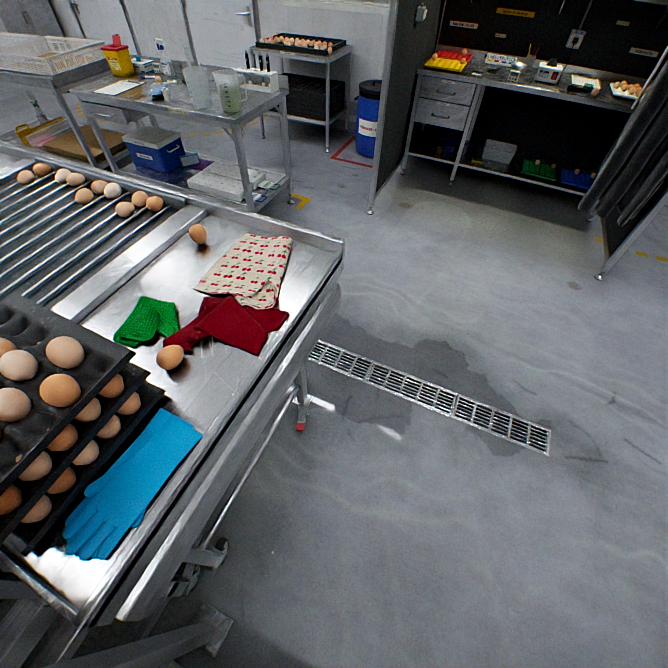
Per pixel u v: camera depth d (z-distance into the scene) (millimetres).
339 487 1530
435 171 3395
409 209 2949
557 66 2427
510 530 1426
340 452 1630
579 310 2235
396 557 1363
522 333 2104
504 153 3197
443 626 1224
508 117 3112
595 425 1727
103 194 1063
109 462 549
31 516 451
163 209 992
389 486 1536
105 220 956
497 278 2416
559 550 1378
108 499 506
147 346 696
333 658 1165
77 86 2558
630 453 1635
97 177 1074
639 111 1697
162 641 833
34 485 445
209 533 1114
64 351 470
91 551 464
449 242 2666
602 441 1674
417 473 1573
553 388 1862
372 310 2204
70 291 792
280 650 1176
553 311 2225
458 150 2958
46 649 662
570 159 3134
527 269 2484
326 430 1697
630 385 1879
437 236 2712
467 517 1458
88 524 484
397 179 3275
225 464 659
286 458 1608
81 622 408
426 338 2068
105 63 2678
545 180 2885
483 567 1342
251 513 1457
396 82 2301
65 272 833
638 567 1334
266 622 1225
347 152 3625
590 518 1453
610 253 2358
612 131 2842
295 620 1231
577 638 1196
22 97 4782
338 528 1427
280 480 1545
